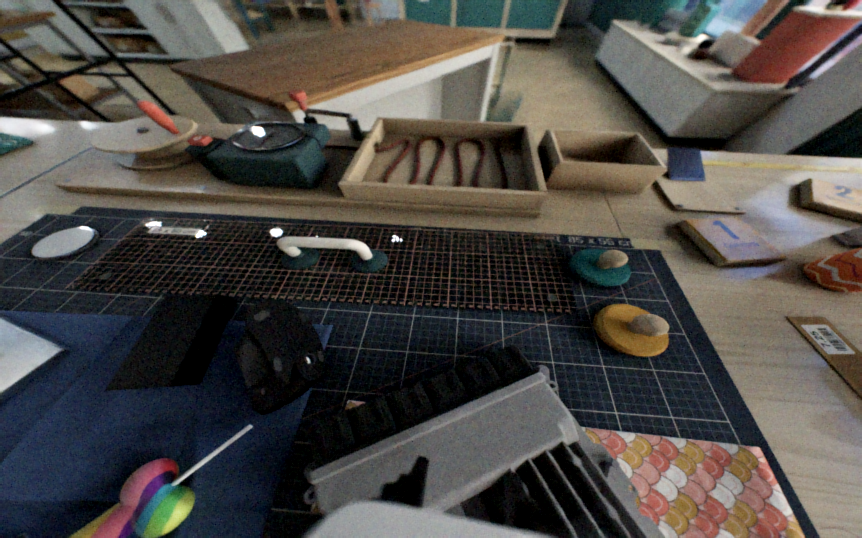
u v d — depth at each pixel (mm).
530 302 287
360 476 163
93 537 159
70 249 318
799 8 1611
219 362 242
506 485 135
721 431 214
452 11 3890
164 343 225
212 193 377
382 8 5171
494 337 262
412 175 411
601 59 3401
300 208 383
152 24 2880
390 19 5257
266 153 340
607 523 164
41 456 197
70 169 436
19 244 328
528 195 335
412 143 473
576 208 392
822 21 1538
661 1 2787
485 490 183
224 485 189
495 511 176
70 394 224
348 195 363
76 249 318
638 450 204
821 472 201
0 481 188
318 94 702
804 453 208
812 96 1672
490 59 1215
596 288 300
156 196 395
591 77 3256
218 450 192
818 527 182
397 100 1284
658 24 2894
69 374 234
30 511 179
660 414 221
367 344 255
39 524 175
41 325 262
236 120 935
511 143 479
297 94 421
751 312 286
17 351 237
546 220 374
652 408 224
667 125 2187
